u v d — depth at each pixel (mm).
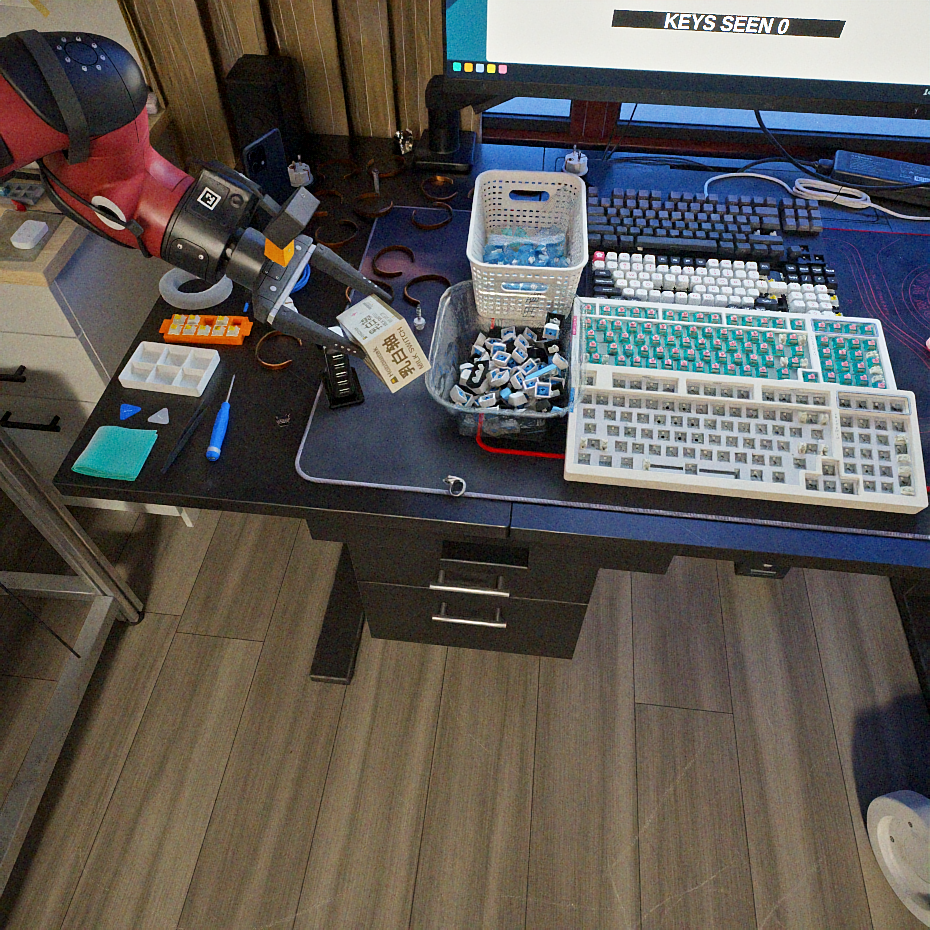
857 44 888
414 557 1139
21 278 1057
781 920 1183
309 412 879
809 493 775
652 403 833
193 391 887
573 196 1033
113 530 1644
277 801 1293
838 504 785
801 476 783
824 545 765
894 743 1357
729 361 886
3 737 1360
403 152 1250
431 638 1382
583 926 1177
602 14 893
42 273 1048
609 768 1328
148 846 1248
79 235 1124
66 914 1186
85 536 1276
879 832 1213
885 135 1386
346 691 1416
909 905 1167
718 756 1342
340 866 1230
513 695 1412
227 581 1564
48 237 1097
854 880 1218
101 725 1375
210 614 1517
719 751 1347
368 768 1328
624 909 1192
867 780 1317
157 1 1179
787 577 1573
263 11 1225
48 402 1309
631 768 1329
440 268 1048
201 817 1276
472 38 932
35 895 1203
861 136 1387
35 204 1152
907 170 1156
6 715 1386
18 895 1202
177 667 1445
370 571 1193
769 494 782
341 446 843
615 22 898
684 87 951
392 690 1417
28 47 502
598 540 778
